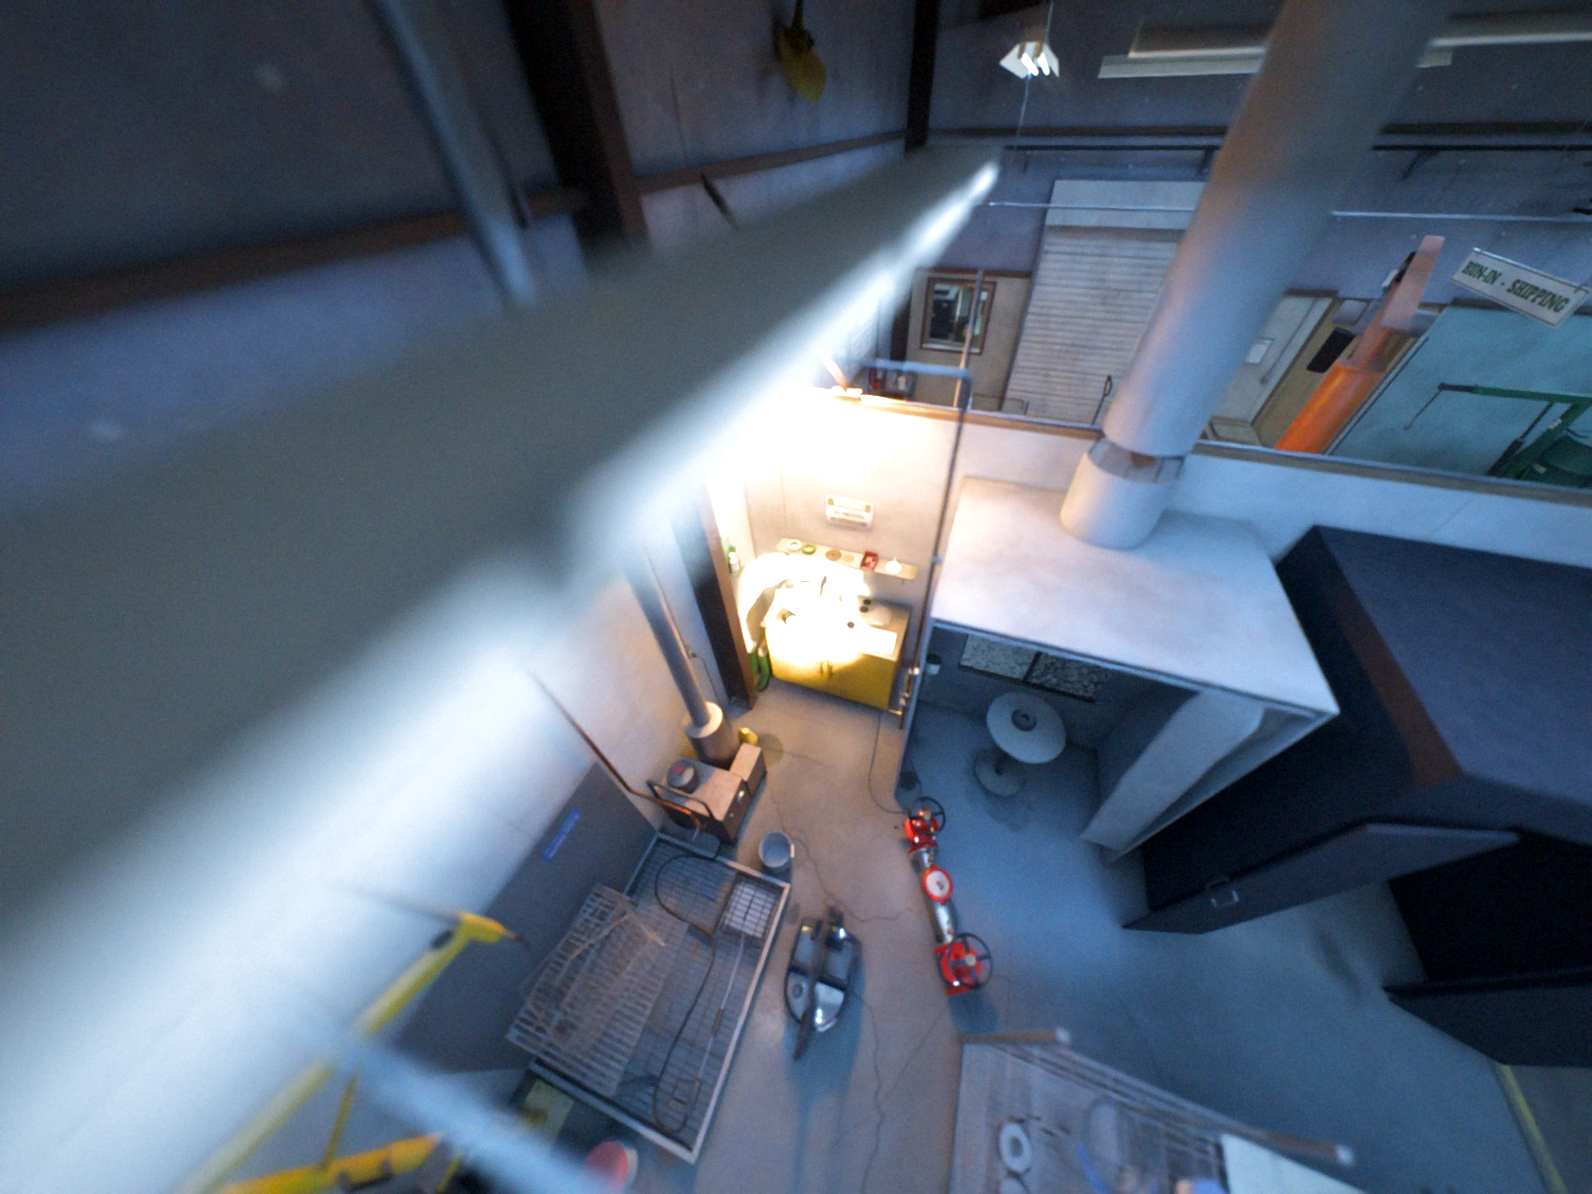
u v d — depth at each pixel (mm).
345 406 178
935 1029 2824
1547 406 5281
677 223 2367
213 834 88
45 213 850
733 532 3708
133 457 154
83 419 938
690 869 3434
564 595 151
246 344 1113
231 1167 1209
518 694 152
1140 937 3119
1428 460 6392
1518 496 2175
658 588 2267
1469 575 2245
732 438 247
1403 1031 2787
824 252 355
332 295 1233
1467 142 4604
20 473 148
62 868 73
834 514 3576
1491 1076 2654
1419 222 5040
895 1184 2420
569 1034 2777
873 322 6229
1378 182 4938
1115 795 2719
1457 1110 2567
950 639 3668
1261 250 1582
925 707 4335
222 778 88
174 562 117
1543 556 2303
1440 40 1917
